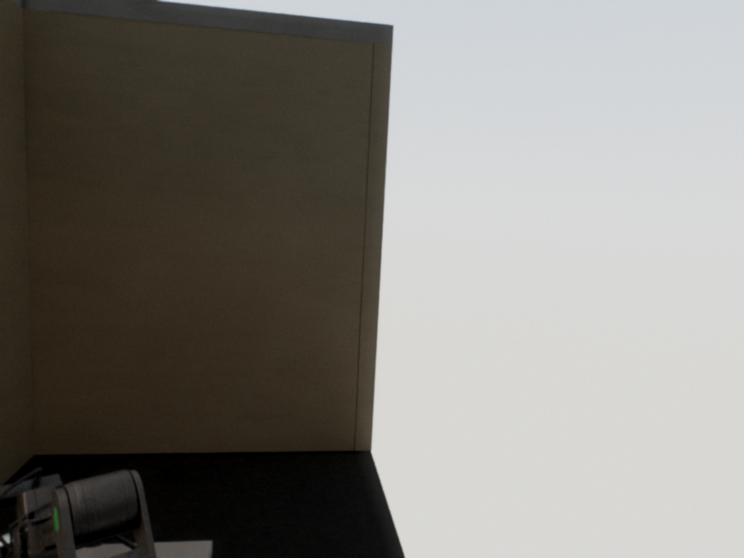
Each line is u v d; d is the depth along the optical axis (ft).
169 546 4.611
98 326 11.060
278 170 11.183
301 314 11.629
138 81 10.590
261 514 9.511
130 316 11.126
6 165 9.744
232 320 11.434
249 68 10.853
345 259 11.616
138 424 11.426
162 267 11.095
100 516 1.903
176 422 11.535
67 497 1.918
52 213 10.667
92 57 10.420
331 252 11.553
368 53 11.147
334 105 11.180
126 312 11.105
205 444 11.685
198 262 11.185
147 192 10.871
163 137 10.784
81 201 10.715
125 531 1.992
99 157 10.661
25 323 10.631
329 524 9.311
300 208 11.344
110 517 1.923
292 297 11.555
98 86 10.499
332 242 11.530
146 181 10.842
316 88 11.086
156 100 10.680
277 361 11.682
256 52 10.834
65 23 10.280
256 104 10.958
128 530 1.997
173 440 11.575
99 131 10.602
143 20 10.458
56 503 1.905
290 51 10.924
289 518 9.431
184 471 10.915
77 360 11.085
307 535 8.961
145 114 10.683
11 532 2.971
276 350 11.649
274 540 8.779
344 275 11.656
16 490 3.283
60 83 10.397
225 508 9.643
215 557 8.275
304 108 11.102
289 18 10.833
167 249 11.064
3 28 9.498
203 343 11.408
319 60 11.026
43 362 10.995
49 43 10.283
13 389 10.249
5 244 9.797
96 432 11.322
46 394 11.082
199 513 9.443
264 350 11.612
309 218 11.397
